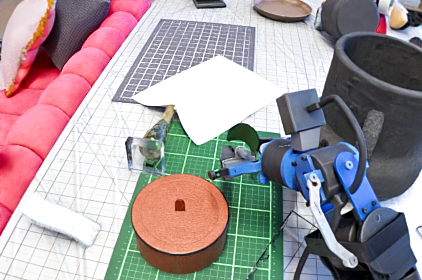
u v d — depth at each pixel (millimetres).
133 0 1902
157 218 435
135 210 443
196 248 406
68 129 645
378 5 942
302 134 350
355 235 309
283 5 1170
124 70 809
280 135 653
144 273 438
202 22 1027
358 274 331
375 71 544
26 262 437
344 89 441
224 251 468
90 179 556
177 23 1015
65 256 450
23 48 1512
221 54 878
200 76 793
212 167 585
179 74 797
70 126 652
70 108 1238
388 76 539
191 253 402
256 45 931
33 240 464
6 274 420
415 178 483
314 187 304
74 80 1303
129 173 570
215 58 860
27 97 1652
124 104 709
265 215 516
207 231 424
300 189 355
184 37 944
